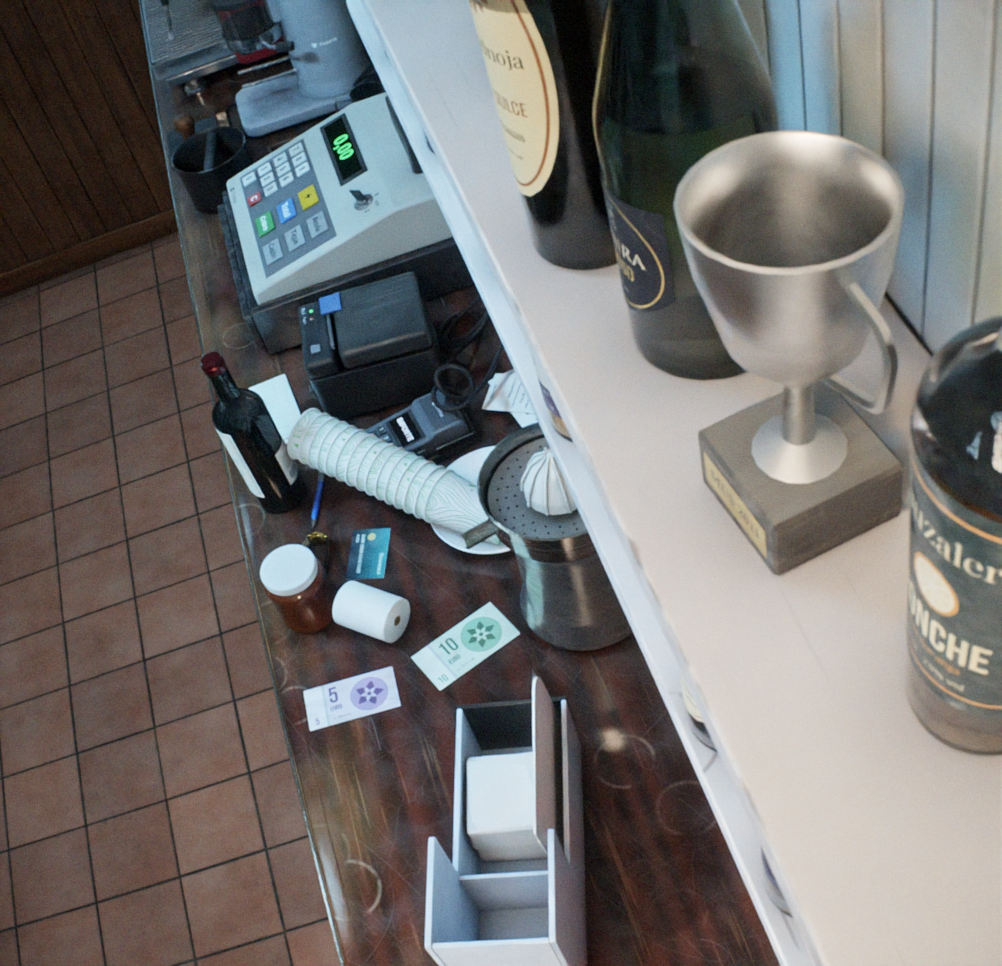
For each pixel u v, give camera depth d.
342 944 1.450
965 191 0.555
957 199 0.566
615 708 1.576
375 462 1.762
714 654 0.576
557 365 0.707
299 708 1.666
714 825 1.454
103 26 3.542
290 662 1.714
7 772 2.948
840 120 0.668
